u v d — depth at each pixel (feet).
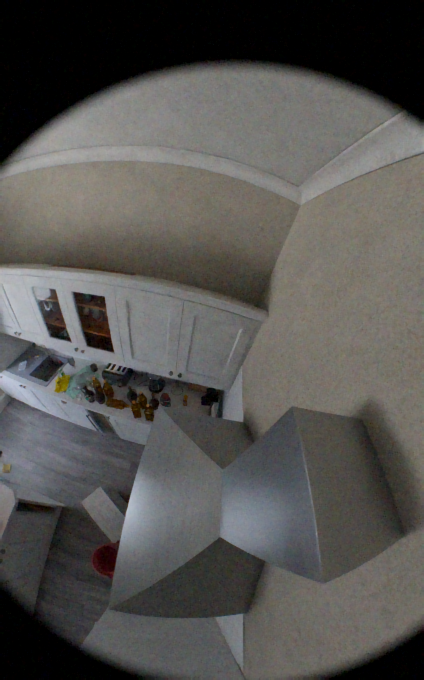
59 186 1.477
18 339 3.917
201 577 0.974
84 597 1.825
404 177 0.452
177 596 0.849
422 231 0.471
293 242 2.532
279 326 2.492
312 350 1.542
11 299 2.351
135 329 3.525
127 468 5.844
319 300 1.550
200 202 2.437
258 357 3.179
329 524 0.385
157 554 1.063
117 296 2.878
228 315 3.309
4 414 4.219
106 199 2.063
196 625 1.125
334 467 0.554
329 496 0.460
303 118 0.541
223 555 1.088
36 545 1.863
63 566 2.221
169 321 3.388
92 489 4.633
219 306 3.075
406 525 0.385
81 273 2.258
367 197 0.837
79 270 2.310
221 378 4.688
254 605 0.920
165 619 1.142
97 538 3.502
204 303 3.036
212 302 3.011
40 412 5.409
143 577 0.885
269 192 2.274
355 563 0.290
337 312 1.256
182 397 6.072
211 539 1.124
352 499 0.466
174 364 4.298
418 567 0.237
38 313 2.832
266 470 0.785
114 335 3.580
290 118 0.586
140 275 3.459
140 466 1.893
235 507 1.015
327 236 1.484
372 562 0.419
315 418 0.721
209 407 6.170
